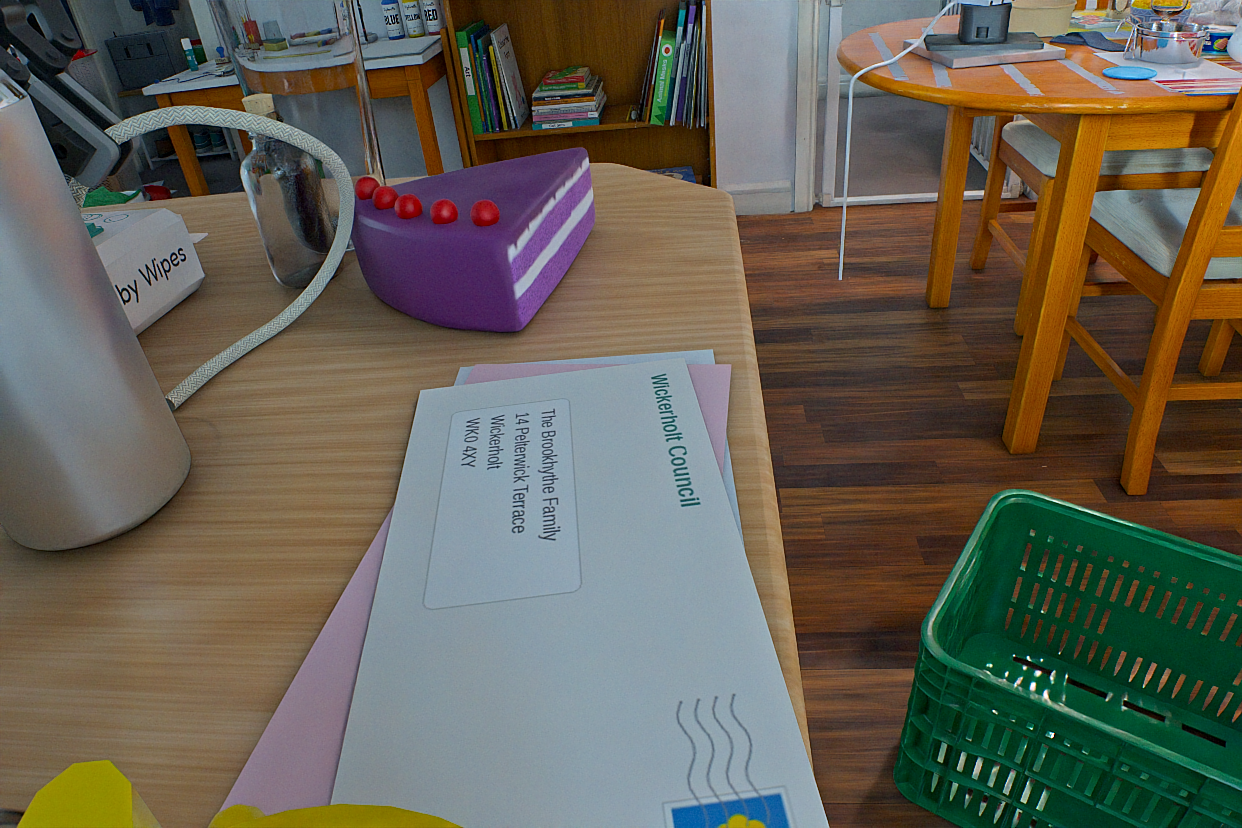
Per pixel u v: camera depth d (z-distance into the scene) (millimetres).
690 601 221
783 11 2560
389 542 253
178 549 266
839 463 1693
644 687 199
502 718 195
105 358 248
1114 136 1321
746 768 178
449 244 351
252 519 276
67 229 233
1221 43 1375
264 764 191
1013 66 1406
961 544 1462
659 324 368
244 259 492
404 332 385
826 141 2804
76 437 245
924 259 2490
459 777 182
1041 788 923
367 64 2269
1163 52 1333
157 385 279
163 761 197
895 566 1434
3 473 241
